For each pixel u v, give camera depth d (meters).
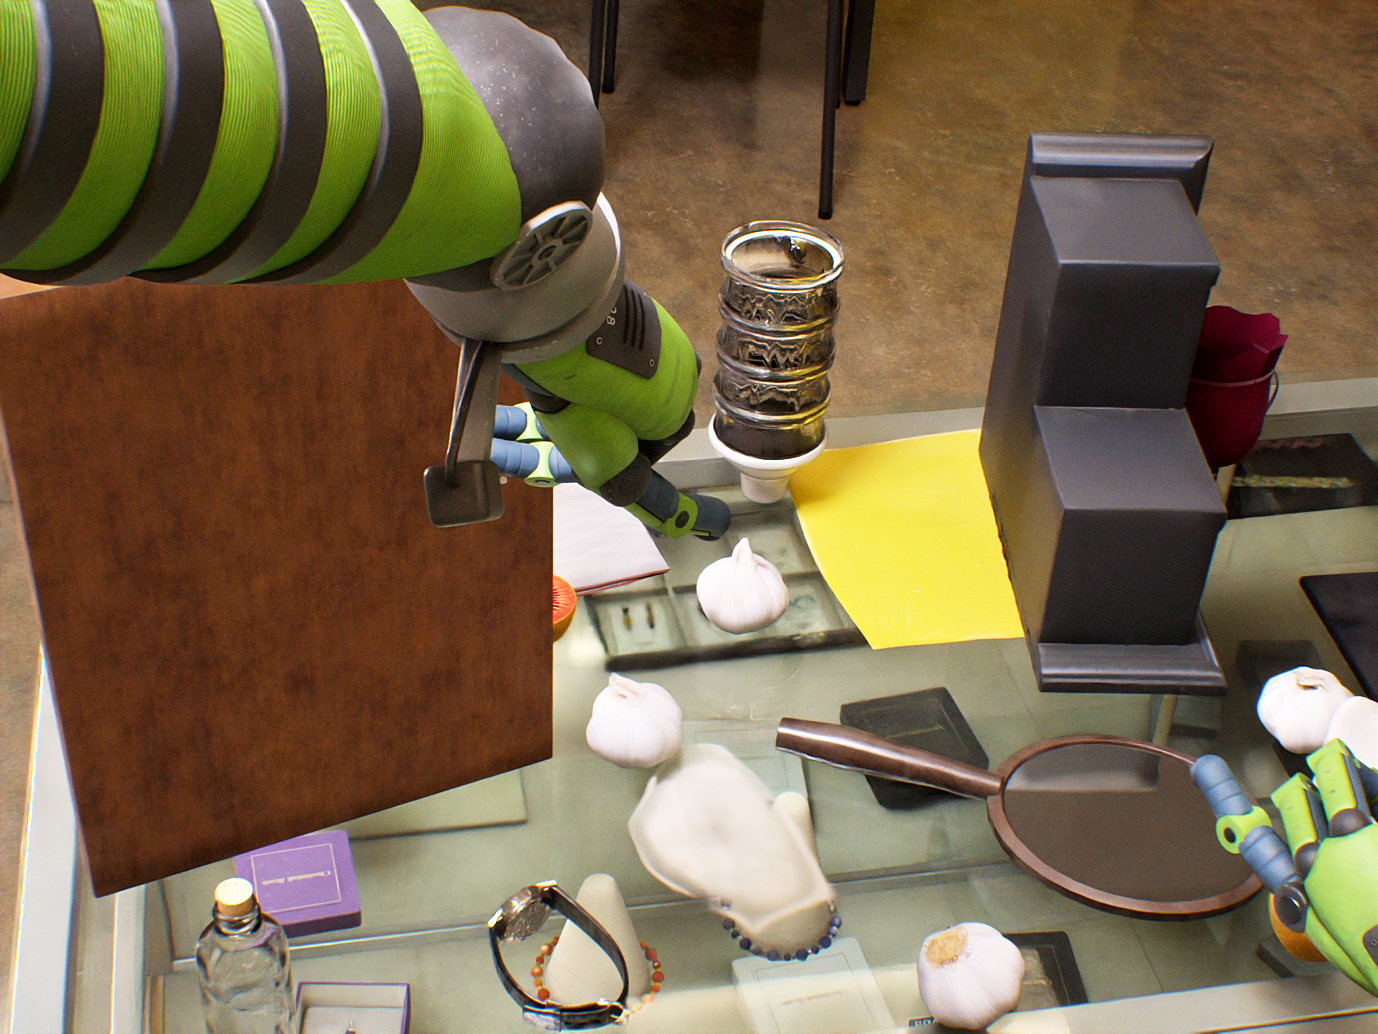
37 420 0.826
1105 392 1.155
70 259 0.412
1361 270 3.458
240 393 0.862
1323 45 4.215
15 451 0.829
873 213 3.554
